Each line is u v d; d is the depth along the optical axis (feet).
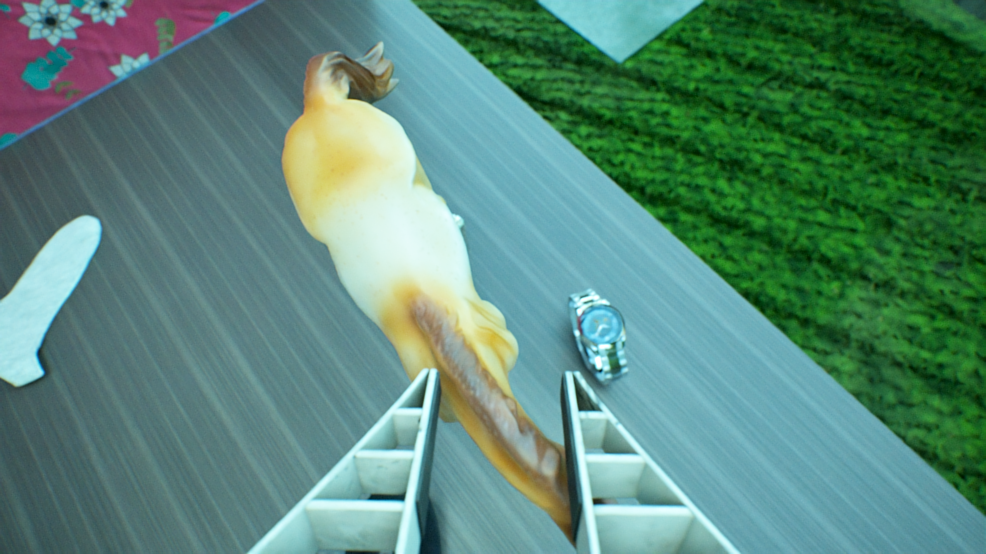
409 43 2.171
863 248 4.717
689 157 5.155
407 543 0.376
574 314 1.619
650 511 0.394
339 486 0.430
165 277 1.781
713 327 1.663
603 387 1.598
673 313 1.684
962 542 1.407
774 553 1.411
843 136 5.208
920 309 4.487
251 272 1.780
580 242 1.792
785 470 1.492
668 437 1.536
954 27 5.744
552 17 5.943
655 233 1.798
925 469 1.482
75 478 1.532
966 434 4.078
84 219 1.860
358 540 0.421
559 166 1.915
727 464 1.502
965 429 4.093
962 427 4.099
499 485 1.497
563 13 5.927
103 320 1.725
